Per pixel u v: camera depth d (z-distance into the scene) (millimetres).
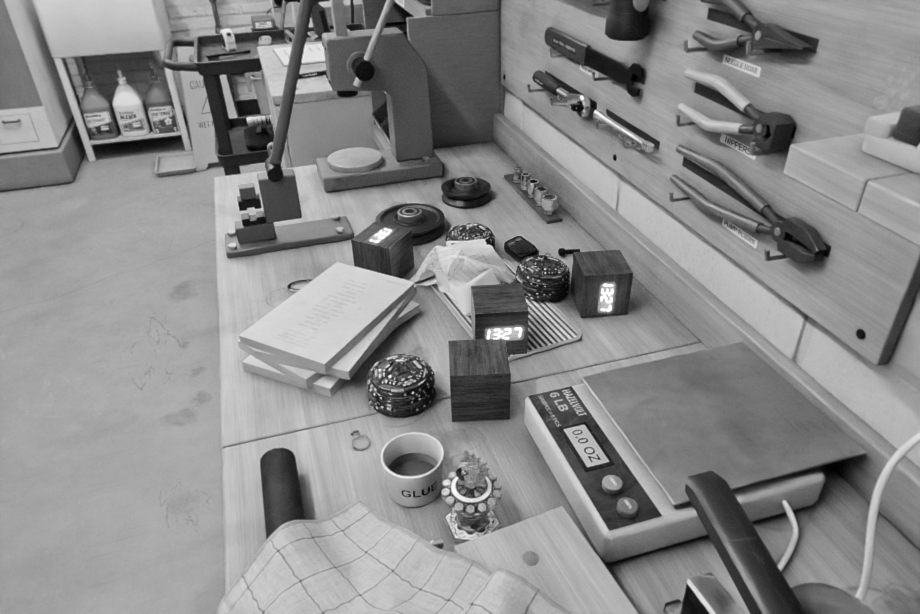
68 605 1600
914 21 542
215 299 2682
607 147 1043
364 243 980
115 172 3791
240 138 2731
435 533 638
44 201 3487
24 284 2810
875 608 569
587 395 721
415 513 658
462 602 536
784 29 667
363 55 1197
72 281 2821
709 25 771
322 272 1042
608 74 982
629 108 962
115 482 1907
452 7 1341
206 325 2534
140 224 3247
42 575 1668
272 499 633
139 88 4321
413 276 1013
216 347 2419
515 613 512
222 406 794
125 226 3233
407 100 1269
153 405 2170
